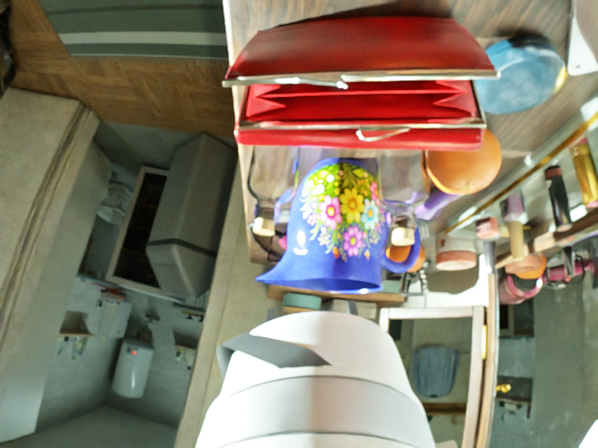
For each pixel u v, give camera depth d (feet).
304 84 0.521
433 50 0.414
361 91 0.472
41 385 5.378
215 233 5.463
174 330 13.538
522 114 0.686
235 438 0.219
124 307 12.170
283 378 0.270
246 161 1.232
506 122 0.729
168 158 7.300
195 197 5.442
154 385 12.305
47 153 5.340
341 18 0.620
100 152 7.694
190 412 3.462
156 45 4.290
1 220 4.706
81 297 9.921
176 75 4.789
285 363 0.293
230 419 0.247
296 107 0.537
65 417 8.748
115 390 11.108
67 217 6.297
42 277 5.555
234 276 4.397
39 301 5.460
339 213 0.908
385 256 0.969
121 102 5.717
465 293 1.820
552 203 0.763
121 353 11.998
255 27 0.692
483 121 0.407
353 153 1.034
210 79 4.719
